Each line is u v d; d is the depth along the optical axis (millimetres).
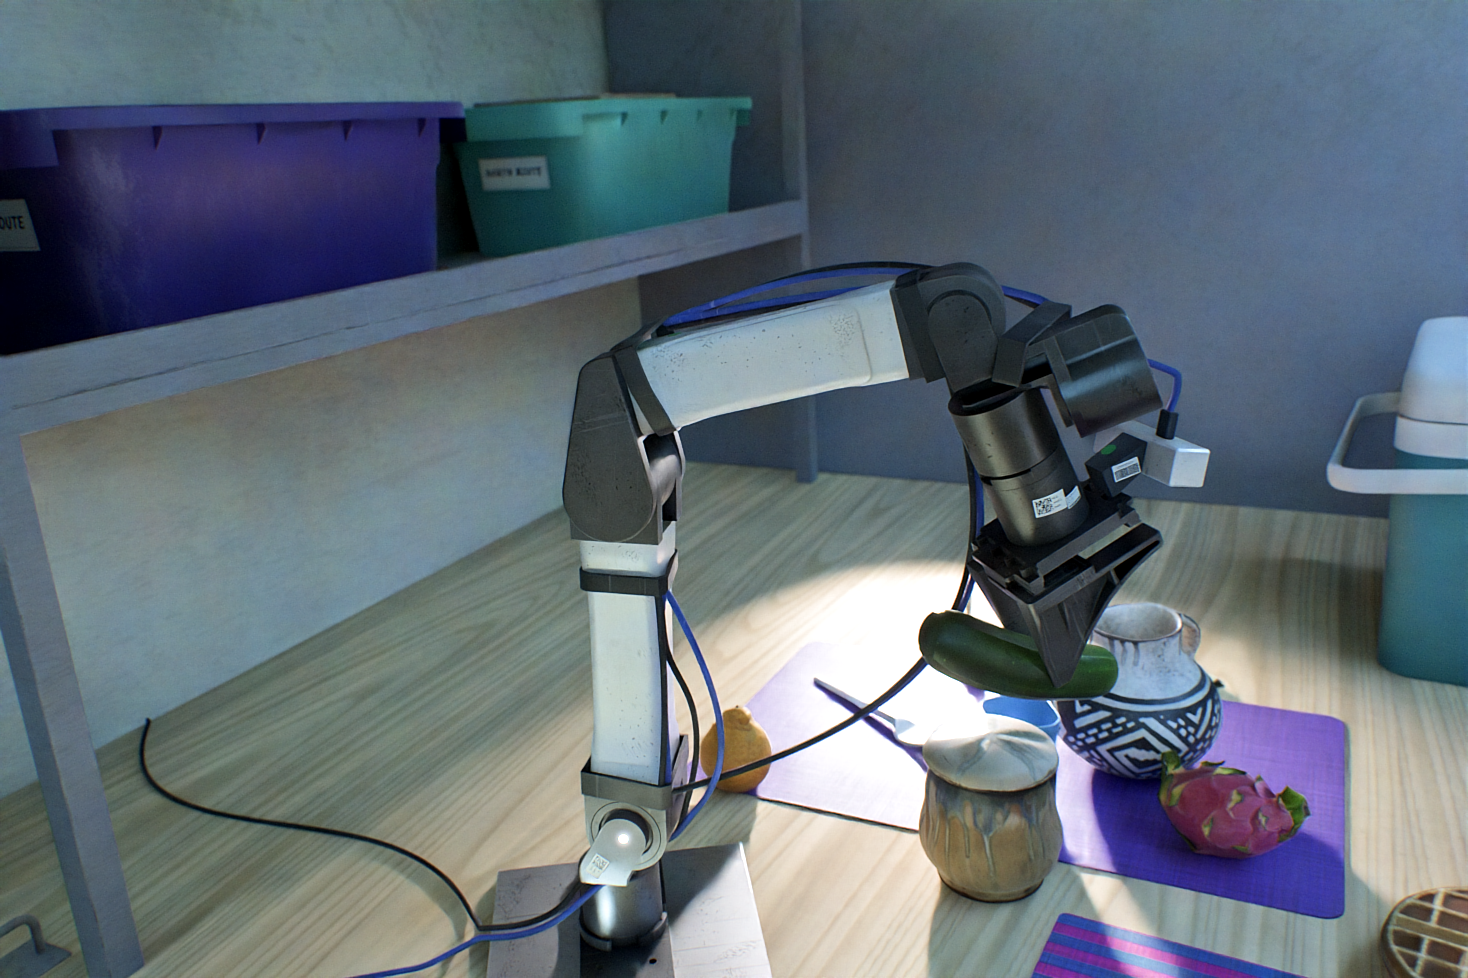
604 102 1508
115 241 959
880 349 730
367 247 1196
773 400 767
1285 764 1139
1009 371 704
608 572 820
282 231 1096
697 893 989
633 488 779
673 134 1693
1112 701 1078
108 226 953
